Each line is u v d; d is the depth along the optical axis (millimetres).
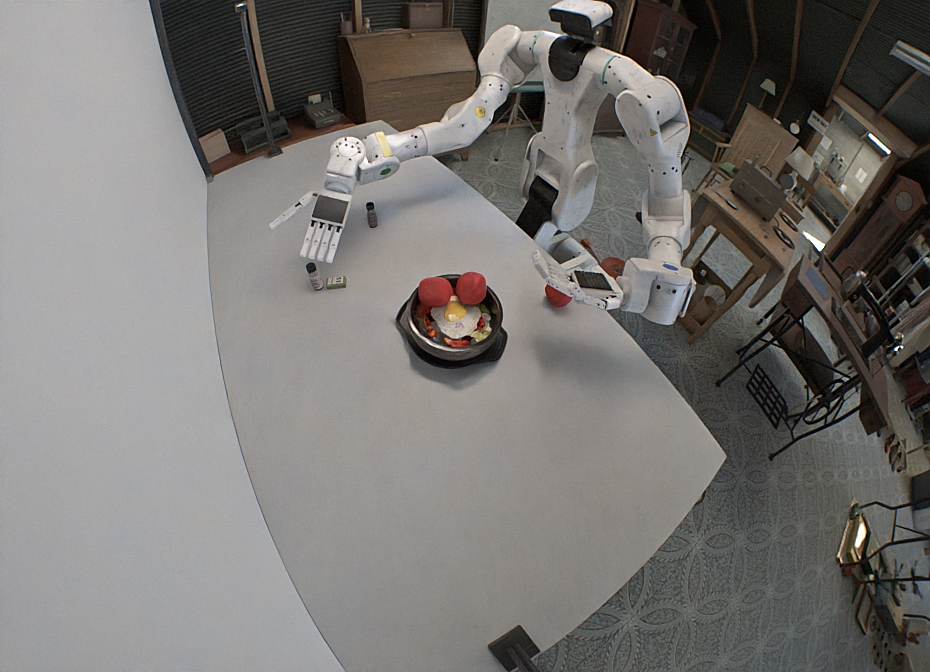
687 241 629
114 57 221
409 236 796
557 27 1750
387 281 709
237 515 358
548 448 525
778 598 720
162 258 443
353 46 1402
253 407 532
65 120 137
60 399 132
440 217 845
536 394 579
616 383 598
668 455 517
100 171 244
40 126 95
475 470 501
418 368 597
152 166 454
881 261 1533
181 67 1067
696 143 3357
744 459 1171
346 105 1890
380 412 547
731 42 2094
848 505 885
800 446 1179
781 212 1169
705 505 1066
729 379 1423
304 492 462
